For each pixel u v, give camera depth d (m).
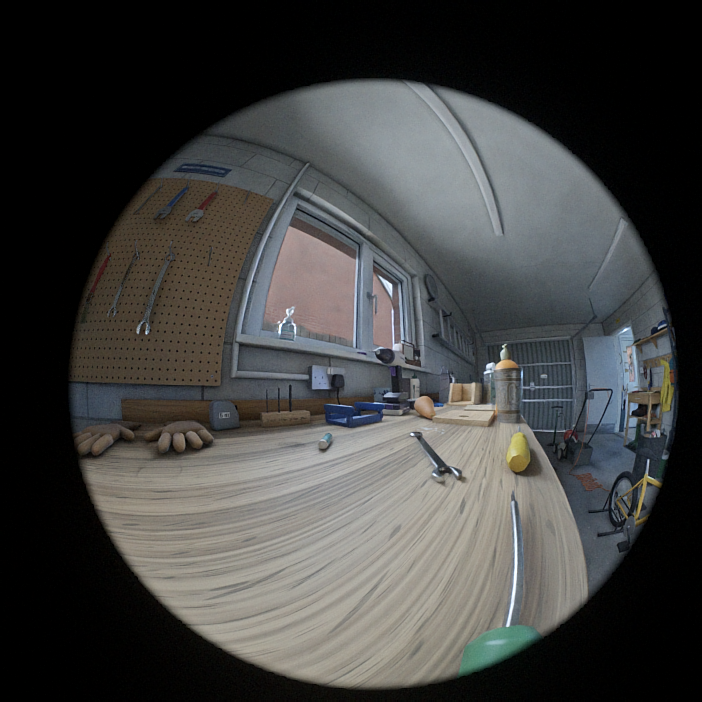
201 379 0.315
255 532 0.066
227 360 0.387
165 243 0.141
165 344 0.227
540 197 0.354
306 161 0.421
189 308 0.270
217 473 0.120
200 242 0.239
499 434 0.273
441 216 0.920
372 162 0.490
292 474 0.155
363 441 0.290
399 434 0.335
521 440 0.152
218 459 0.151
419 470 0.172
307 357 0.594
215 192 0.179
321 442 0.241
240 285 0.394
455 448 0.232
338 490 0.134
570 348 2.150
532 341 2.812
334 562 0.057
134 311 0.127
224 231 0.288
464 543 0.064
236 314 0.398
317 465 0.184
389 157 0.447
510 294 1.860
